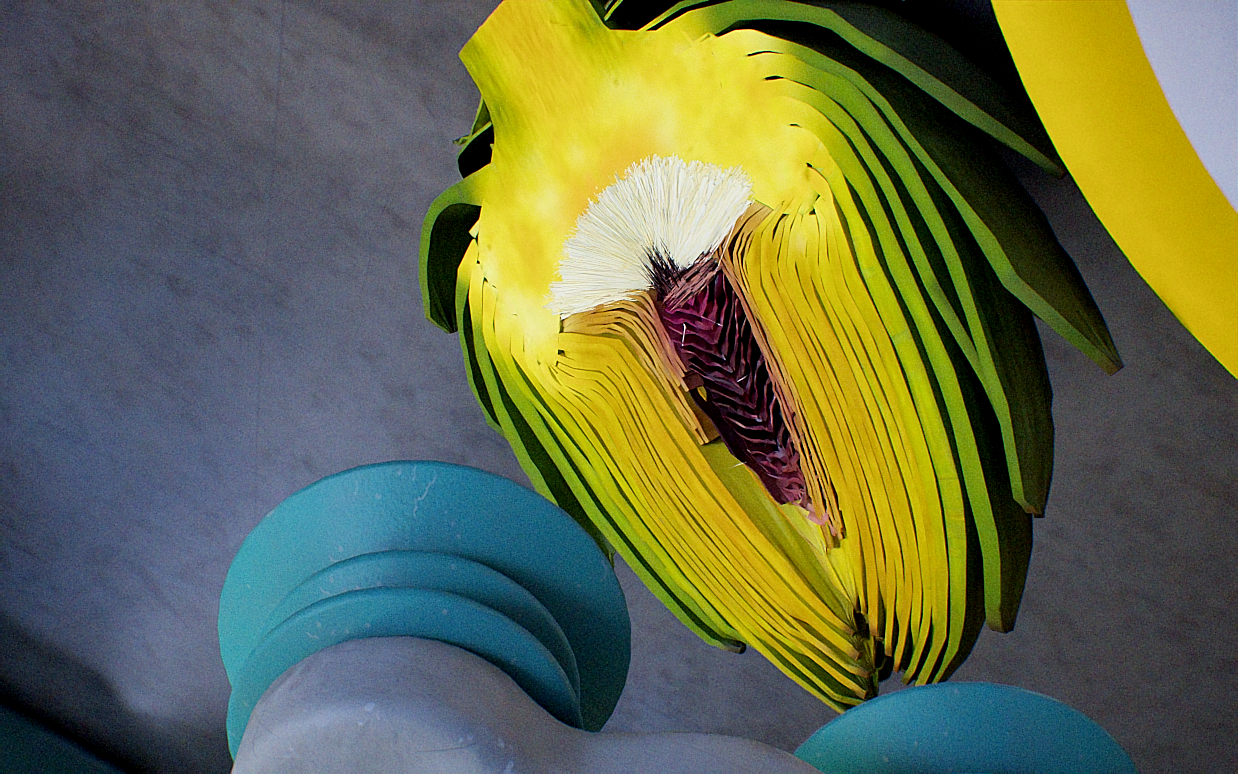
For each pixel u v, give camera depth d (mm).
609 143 253
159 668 464
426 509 145
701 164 242
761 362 245
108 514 428
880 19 224
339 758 128
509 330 278
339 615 136
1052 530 314
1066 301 217
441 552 144
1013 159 271
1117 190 210
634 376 261
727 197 240
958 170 218
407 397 359
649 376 259
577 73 254
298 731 127
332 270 344
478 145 278
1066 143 209
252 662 138
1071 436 299
